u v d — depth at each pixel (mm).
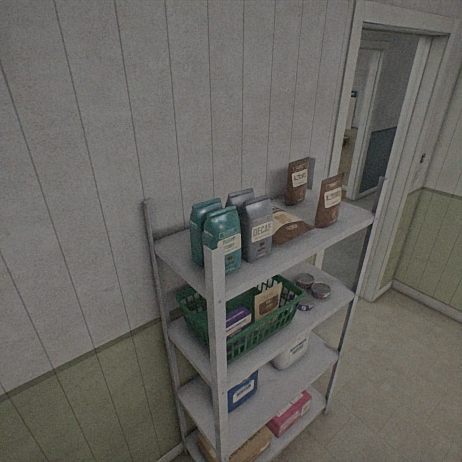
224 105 1036
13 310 862
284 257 970
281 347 1165
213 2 876
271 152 1265
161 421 1518
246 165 1206
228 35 945
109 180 891
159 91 881
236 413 1381
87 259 944
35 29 659
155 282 1141
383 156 4957
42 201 801
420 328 2561
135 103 852
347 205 1318
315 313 1316
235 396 1346
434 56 1879
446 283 2614
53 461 1176
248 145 1172
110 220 942
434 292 2718
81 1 690
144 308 1165
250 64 1036
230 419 1358
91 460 1309
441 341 2442
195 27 872
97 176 865
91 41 731
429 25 1614
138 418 1397
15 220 779
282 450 1756
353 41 1294
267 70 1089
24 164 744
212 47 928
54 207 825
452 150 2276
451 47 1887
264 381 1521
